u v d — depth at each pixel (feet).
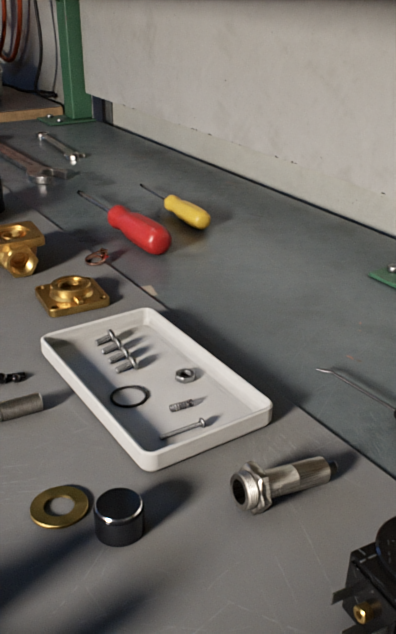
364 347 1.636
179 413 1.350
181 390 1.424
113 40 3.516
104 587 0.983
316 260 2.126
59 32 3.844
